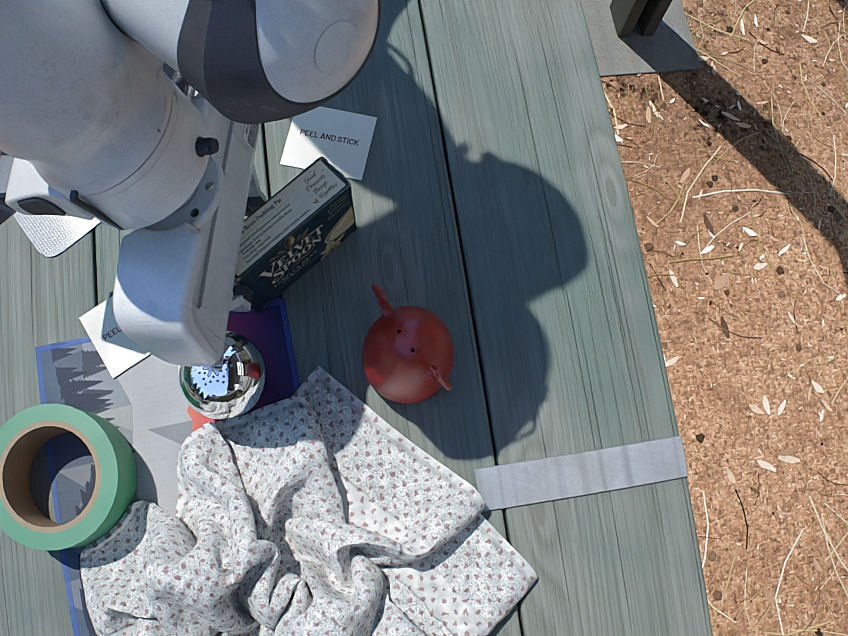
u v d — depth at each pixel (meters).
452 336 0.642
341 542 0.553
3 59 0.302
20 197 0.437
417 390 0.575
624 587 0.600
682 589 0.601
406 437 0.623
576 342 0.644
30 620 0.579
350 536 0.555
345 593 0.563
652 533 0.611
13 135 0.338
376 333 0.559
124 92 0.365
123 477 0.573
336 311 0.644
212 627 0.554
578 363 0.640
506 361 0.639
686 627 0.594
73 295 0.640
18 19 0.297
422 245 0.659
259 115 0.337
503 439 0.625
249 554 0.524
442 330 0.561
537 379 0.636
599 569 0.603
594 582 0.601
